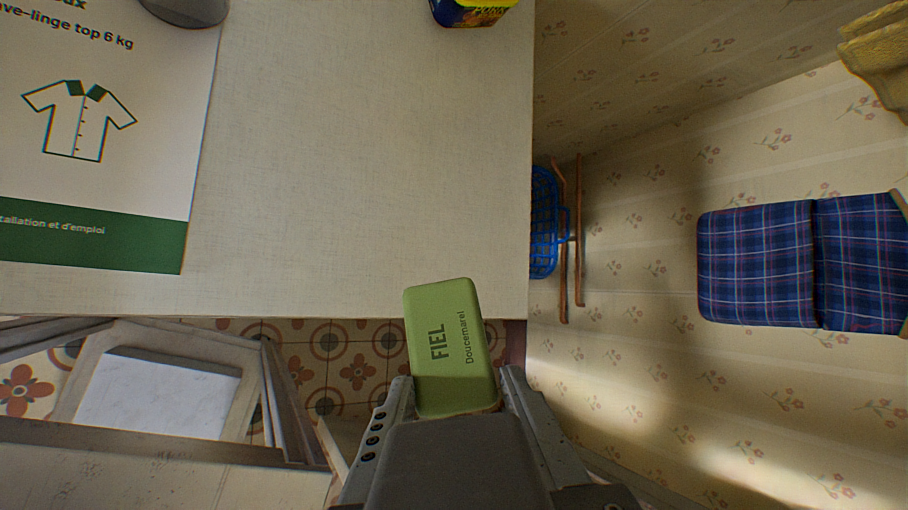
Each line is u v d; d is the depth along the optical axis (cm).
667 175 96.0
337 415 116.7
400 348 128.3
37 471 23.5
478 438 7.6
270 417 49.1
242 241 30.4
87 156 25.7
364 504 10.1
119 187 26.5
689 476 84.8
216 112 30.0
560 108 91.9
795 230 65.6
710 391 82.6
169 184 28.0
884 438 59.0
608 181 112.4
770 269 67.6
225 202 30.0
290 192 32.4
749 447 75.2
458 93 41.6
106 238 26.0
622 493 8.5
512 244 43.9
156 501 26.4
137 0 27.7
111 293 26.1
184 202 28.4
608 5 58.5
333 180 34.3
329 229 33.8
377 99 36.9
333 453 91.8
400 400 16.8
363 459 12.5
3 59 23.9
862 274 62.2
